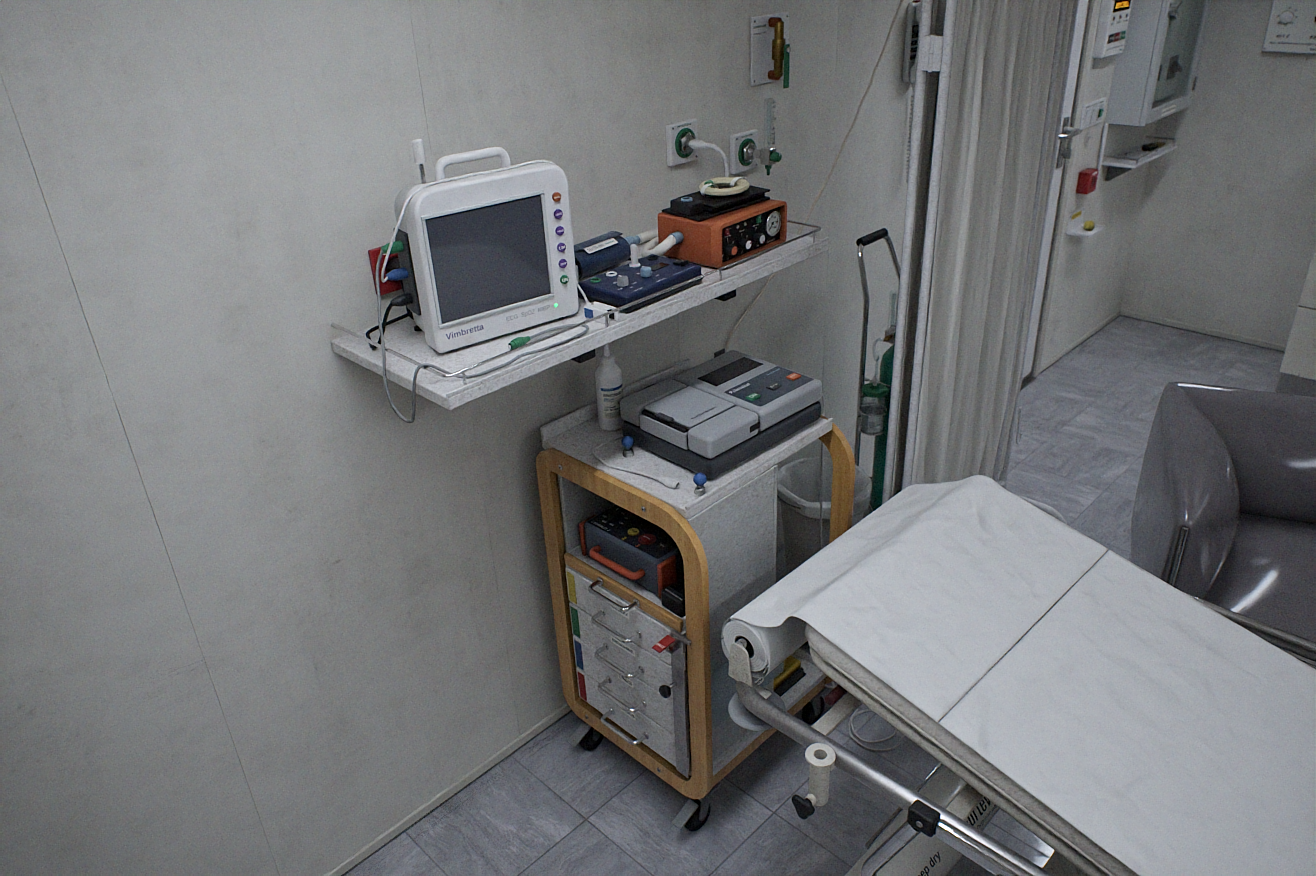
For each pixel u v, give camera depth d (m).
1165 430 2.233
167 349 1.488
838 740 2.363
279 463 1.686
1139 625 1.598
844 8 2.423
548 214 1.611
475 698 2.230
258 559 1.714
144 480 1.525
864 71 2.565
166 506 1.564
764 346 2.624
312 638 1.850
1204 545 1.912
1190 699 1.480
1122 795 1.328
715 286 1.827
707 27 2.102
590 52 1.896
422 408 1.869
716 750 2.090
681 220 1.920
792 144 2.441
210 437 1.581
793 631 1.674
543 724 2.428
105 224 1.373
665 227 1.957
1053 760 1.363
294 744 1.897
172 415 1.525
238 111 1.456
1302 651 1.647
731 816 2.179
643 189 2.114
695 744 1.984
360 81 1.578
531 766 2.335
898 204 2.895
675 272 1.806
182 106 1.398
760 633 1.627
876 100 2.646
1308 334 3.658
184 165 1.424
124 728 1.630
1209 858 1.264
